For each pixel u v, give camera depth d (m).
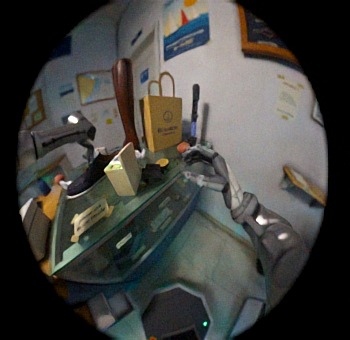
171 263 0.669
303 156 0.160
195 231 0.923
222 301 0.318
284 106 0.185
